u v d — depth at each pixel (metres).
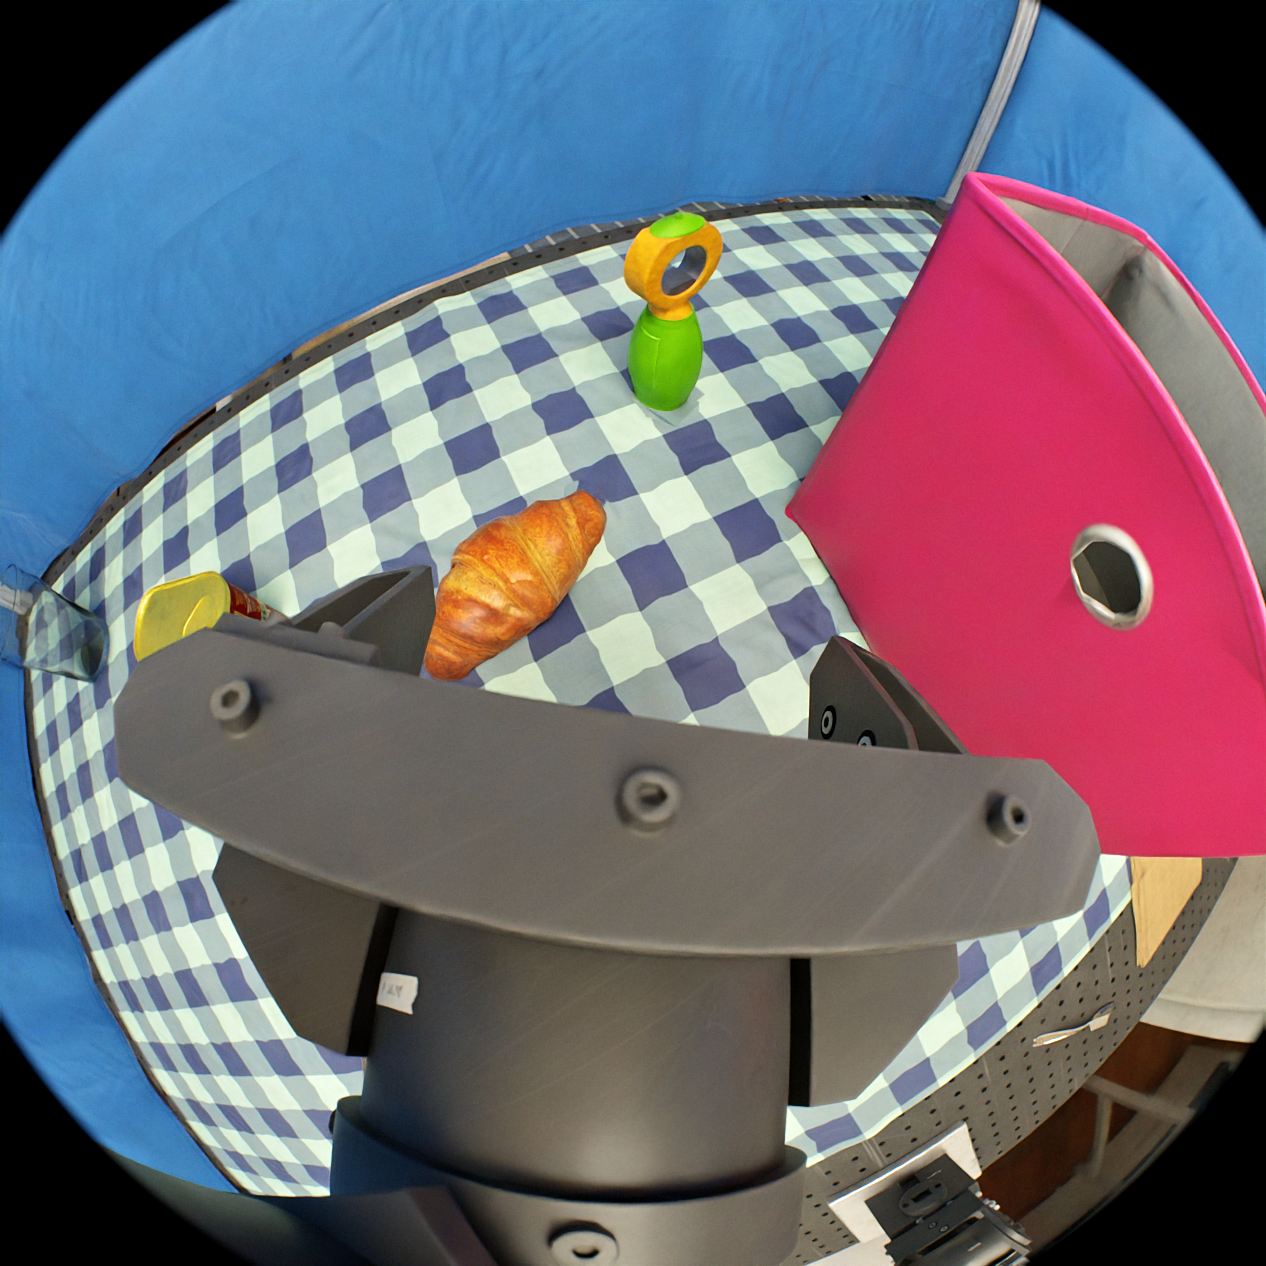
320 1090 0.244
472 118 0.276
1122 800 0.145
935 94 0.315
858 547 0.294
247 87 0.124
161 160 0.127
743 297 0.431
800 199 0.866
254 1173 0.183
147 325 0.263
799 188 0.484
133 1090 0.159
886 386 0.205
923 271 0.151
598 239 0.454
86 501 0.349
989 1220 0.090
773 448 0.385
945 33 0.193
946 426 0.182
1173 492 0.090
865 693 0.097
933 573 0.238
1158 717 0.121
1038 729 0.197
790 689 0.339
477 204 0.373
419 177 0.311
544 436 0.384
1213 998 0.276
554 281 0.432
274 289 0.338
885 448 0.228
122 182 0.111
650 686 0.336
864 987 0.058
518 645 0.343
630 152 0.374
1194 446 0.075
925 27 0.192
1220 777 0.089
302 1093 0.240
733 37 0.246
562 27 0.208
